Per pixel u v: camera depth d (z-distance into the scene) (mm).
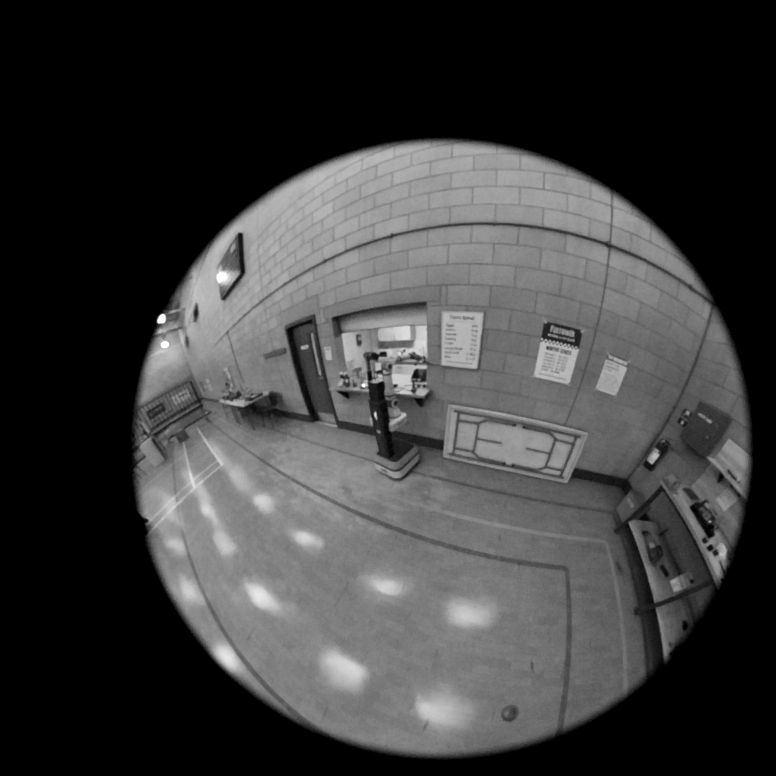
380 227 1023
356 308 1695
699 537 426
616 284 800
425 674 625
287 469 2095
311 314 1845
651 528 1108
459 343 1684
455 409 2144
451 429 2266
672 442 1124
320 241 1137
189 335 3418
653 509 1258
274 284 1571
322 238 1110
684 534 740
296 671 450
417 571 1254
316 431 2971
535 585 1120
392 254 1225
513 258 1025
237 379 3586
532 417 1925
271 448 2482
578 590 1012
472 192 662
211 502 1346
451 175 553
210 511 1238
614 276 764
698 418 716
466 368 1823
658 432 1343
